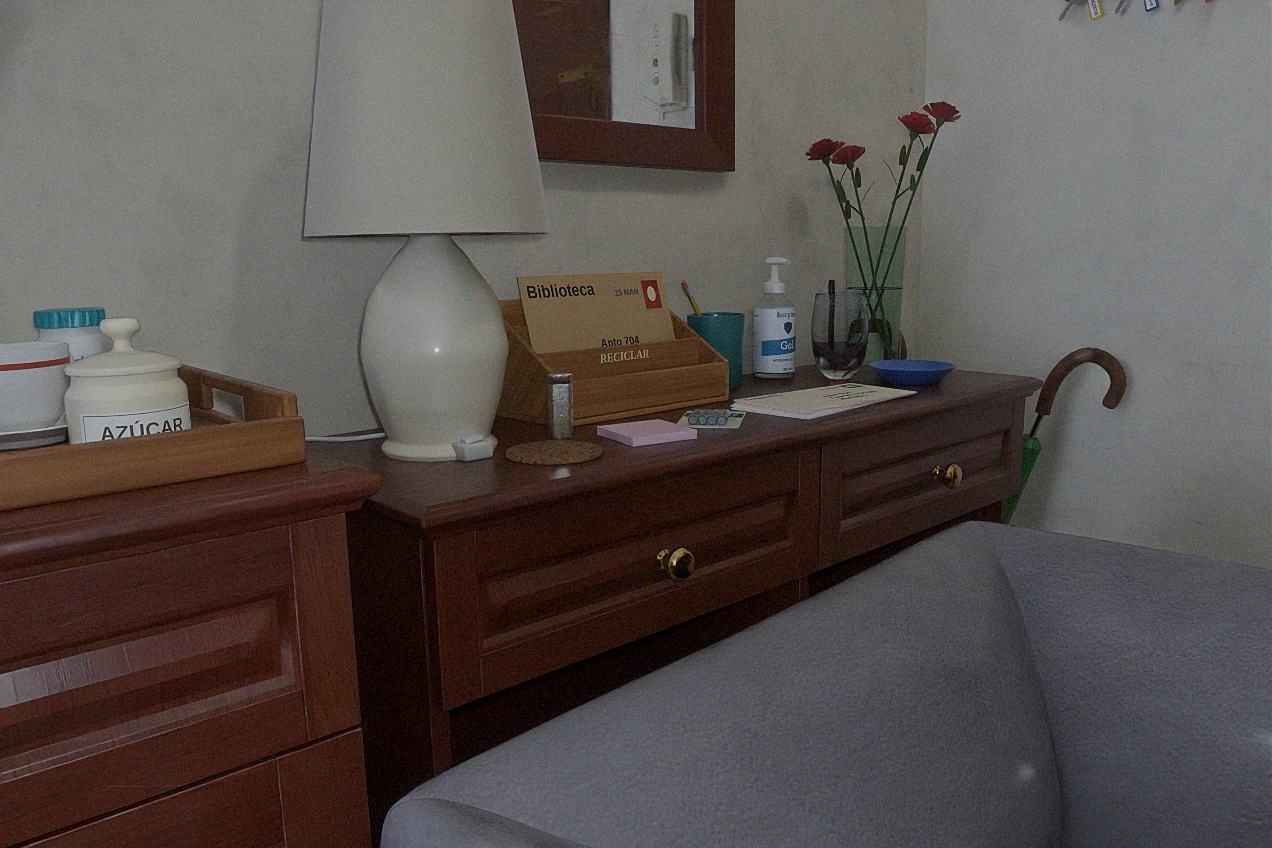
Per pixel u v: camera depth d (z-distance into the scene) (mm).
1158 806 711
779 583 1063
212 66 912
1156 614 768
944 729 659
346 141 807
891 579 789
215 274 940
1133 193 1495
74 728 524
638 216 1306
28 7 803
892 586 777
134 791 543
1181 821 699
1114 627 779
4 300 820
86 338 789
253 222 959
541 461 875
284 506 567
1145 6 1415
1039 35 1569
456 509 747
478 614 792
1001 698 723
